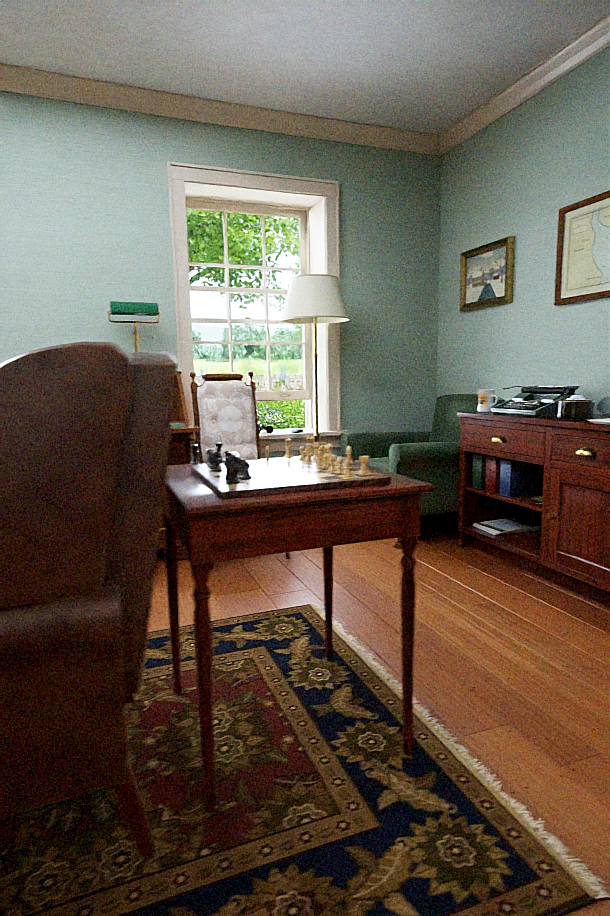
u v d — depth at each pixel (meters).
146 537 1.143
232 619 2.350
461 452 3.205
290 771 1.450
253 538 1.269
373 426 4.008
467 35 2.733
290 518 1.295
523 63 2.990
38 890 1.142
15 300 3.131
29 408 0.978
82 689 1.081
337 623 2.296
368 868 1.170
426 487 1.381
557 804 1.346
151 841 1.215
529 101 3.164
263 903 1.100
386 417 4.035
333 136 3.630
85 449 1.027
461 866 1.173
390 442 3.866
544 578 2.772
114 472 1.062
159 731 1.624
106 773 1.121
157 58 2.877
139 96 3.181
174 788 1.401
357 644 2.126
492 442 2.952
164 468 1.136
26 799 1.071
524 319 3.290
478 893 1.115
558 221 2.977
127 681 1.171
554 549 2.604
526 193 3.220
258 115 3.419
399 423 4.079
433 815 1.304
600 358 2.827
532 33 2.735
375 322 3.912
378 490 1.337
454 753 1.510
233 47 2.788
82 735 1.092
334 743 1.555
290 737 1.584
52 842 1.254
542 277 3.144
